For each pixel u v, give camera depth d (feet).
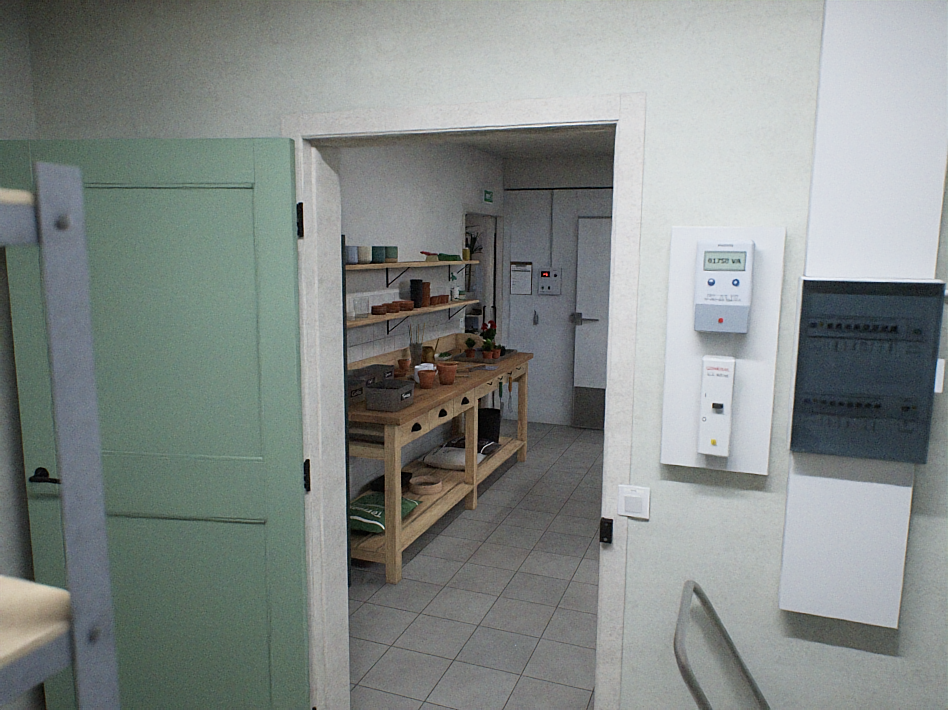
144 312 6.910
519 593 11.848
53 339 1.624
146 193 6.732
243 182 6.576
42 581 7.431
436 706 8.908
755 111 5.296
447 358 17.623
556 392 23.097
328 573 7.500
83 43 7.401
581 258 21.949
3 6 7.369
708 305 5.247
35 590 1.863
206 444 7.043
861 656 5.559
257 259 6.682
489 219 22.619
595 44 5.627
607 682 6.308
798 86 5.175
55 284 1.620
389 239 15.696
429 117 6.167
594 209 21.874
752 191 5.377
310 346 6.991
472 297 27.304
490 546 13.699
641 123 5.566
